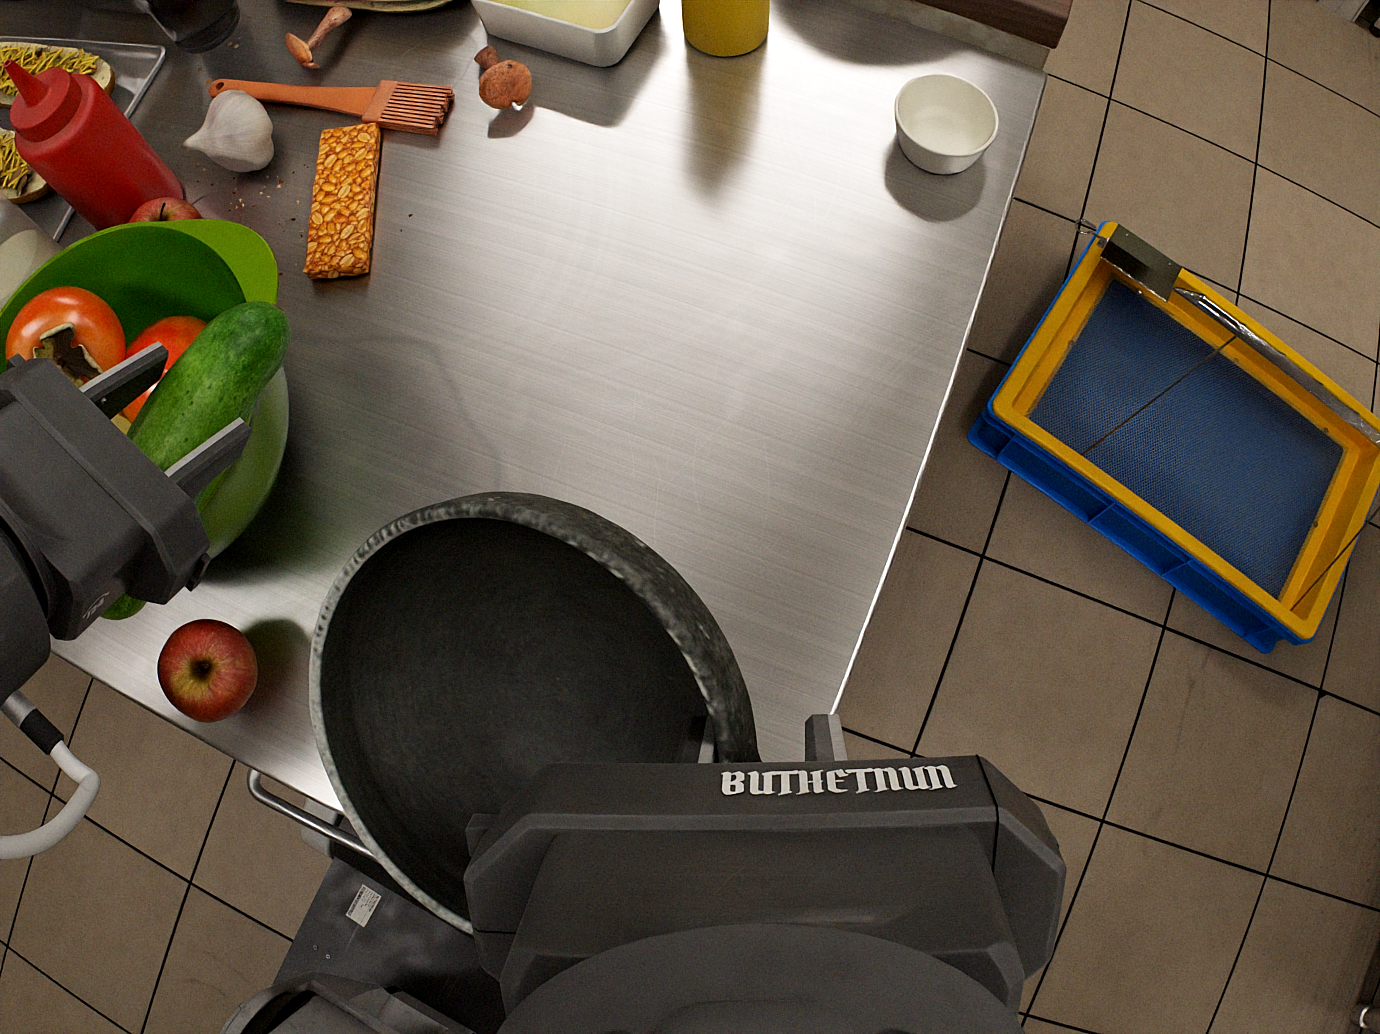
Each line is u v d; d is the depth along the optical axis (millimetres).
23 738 1460
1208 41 1699
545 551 303
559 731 327
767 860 177
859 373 616
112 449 357
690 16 645
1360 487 1347
